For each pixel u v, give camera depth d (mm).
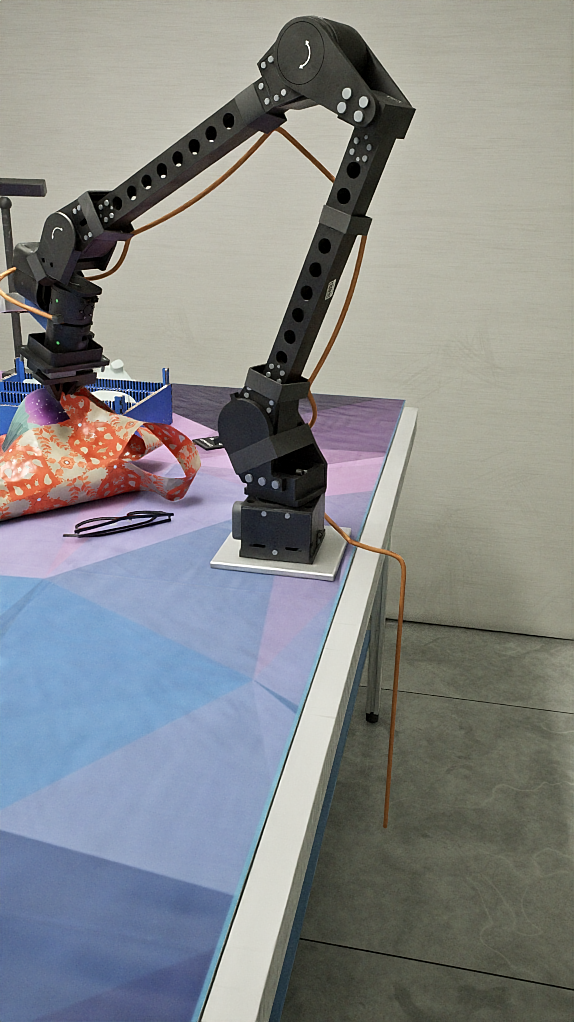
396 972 1442
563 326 2189
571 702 2189
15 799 655
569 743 2031
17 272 1167
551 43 1986
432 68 2048
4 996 502
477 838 1733
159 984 511
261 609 945
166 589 984
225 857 604
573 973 1451
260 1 2070
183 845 614
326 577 1012
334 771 1552
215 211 2256
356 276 956
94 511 1201
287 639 886
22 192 1805
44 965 521
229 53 2121
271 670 830
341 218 903
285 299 2299
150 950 532
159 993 505
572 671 2326
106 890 575
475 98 2052
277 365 999
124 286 2371
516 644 2451
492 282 2185
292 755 715
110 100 2212
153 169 1013
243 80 2135
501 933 1521
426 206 2153
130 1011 495
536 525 2380
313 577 1016
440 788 1870
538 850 1708
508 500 2371
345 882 1618
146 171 1020
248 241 2266
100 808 647
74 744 718
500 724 2093
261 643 877
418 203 2154
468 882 1626
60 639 875
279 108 921
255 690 798
